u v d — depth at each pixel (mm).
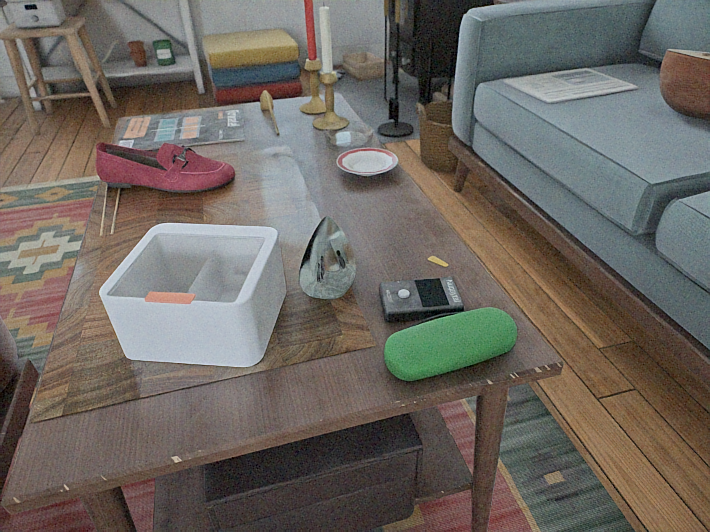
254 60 2648
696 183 981
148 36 2988
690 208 895
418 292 650
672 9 1471
